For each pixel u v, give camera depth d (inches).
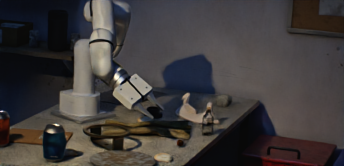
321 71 152.56
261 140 151.98
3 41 161.03
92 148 123.50
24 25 163.08
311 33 151.13
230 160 160.67
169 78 161.55
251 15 154.67
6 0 169.15
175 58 160.50
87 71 137.11
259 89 156.60
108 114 139.58
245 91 157.47
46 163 116.29
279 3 152.75
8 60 171.32
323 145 150.99
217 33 157.19
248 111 149.06
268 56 155.02
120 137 121.92
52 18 157.30
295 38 152.96
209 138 131.27
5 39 160.86
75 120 136.03
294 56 153.57
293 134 156.11
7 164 115.52
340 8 148.98
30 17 168.19
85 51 136.40
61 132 116.21
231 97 150.68
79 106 137.27
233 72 157.54
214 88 159.19
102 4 127.55
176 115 142.89
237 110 147.97
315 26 150.87
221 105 149.87
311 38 152.09
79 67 137.00
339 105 152.63
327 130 154.07
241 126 155.73
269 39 154.42
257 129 158.03
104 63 124.52
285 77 154.74
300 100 154.63
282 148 143.33
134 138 129.30
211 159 161.80
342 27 149.46
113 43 126.66
